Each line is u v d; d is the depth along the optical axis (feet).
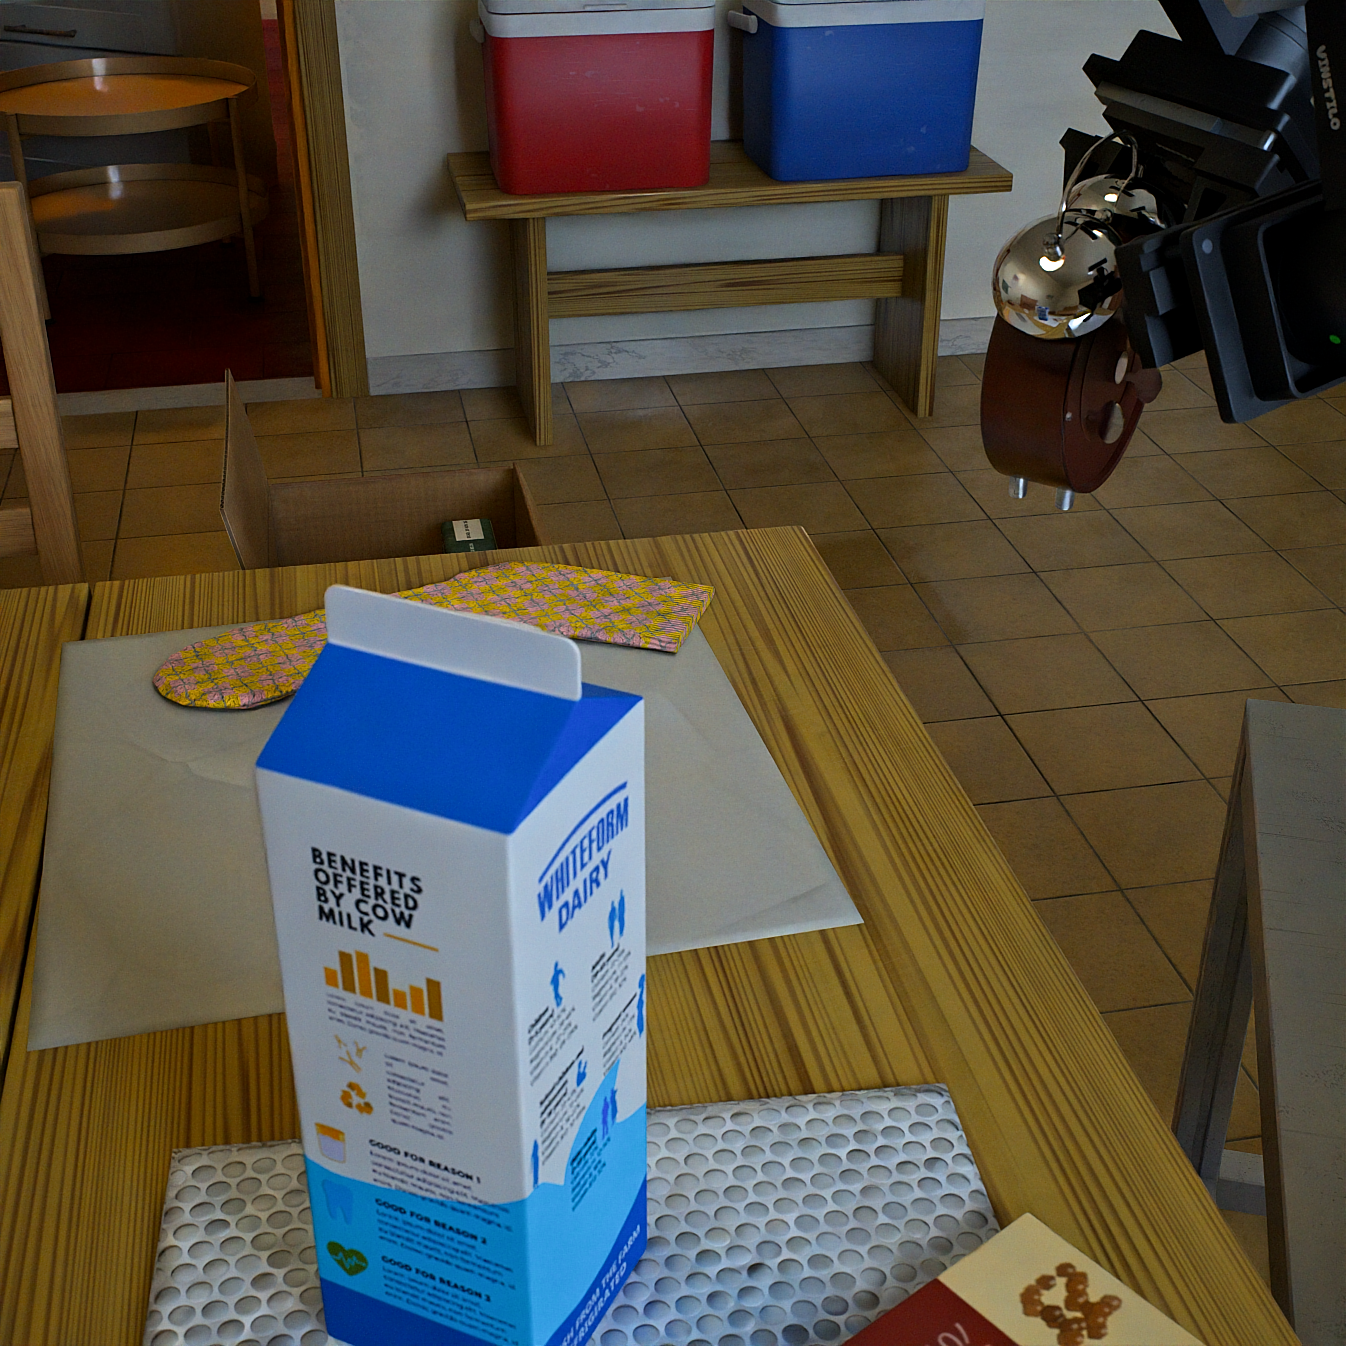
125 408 11.241
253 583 3.657
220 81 13.436
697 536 3.857
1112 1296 2.029
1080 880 6.940
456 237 11.073
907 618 8.806
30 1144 2.289
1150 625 8.739
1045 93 11.346
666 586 3.589
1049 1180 2.240
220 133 15.065
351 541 5.318
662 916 2.702
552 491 10.131
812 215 11.437
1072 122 11.470
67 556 5.375
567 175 9.948
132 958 2.612
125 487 10.188
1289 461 10.487
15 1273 2.107
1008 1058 2.434
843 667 3.364
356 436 10.838
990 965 2.605
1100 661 8.431
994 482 10.231
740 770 3.053
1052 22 11.139
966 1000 2.538
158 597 3.602
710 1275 2.095
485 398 11.381
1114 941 6.613
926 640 8.611
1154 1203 2.208
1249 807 4.143
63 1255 2.131
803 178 10.200
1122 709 8.052
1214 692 8.181
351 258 10.973
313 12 10.264
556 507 9.943
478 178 10.277
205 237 12.589
